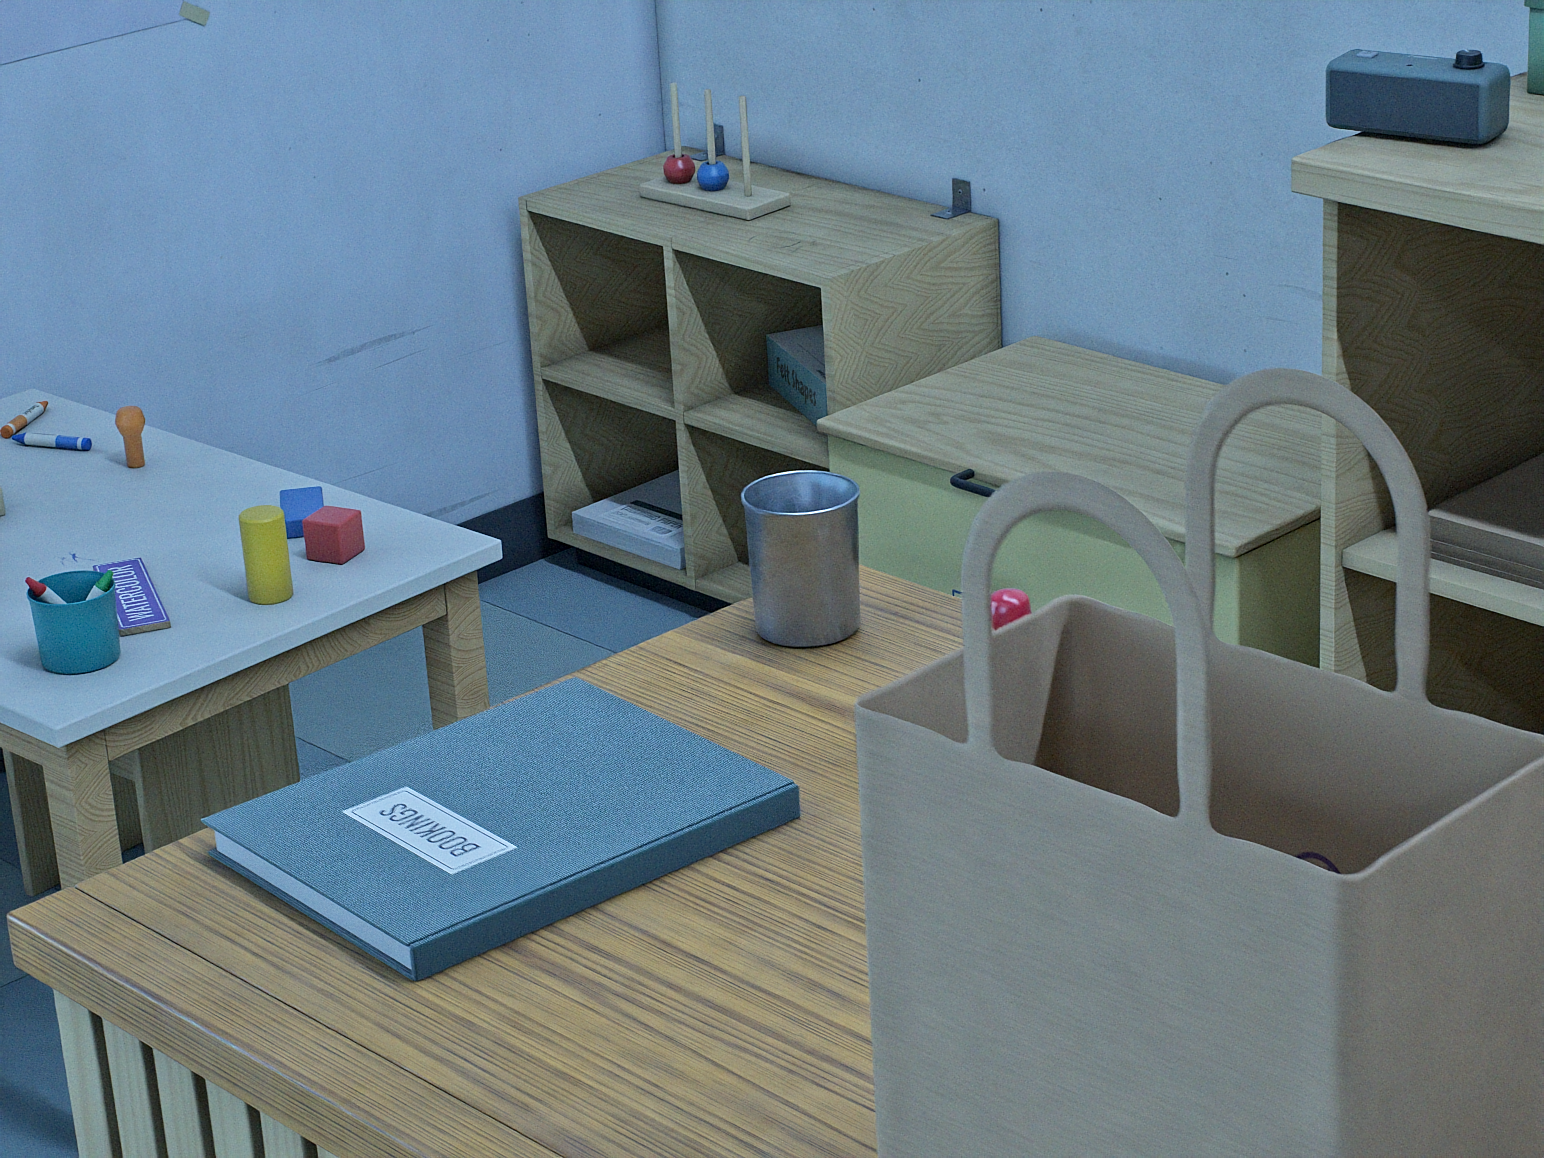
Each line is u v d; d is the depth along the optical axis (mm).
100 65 4096
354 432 4506
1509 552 3319
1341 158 3221
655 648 2211
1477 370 3514
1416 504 1390
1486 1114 1402
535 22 4548
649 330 4739
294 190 4341
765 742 2072
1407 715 1429
